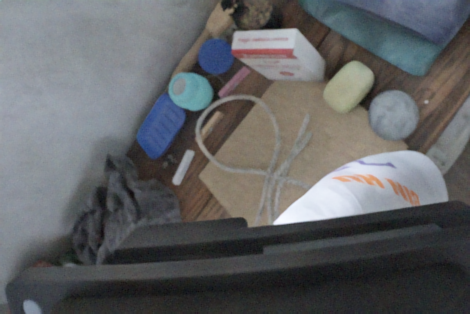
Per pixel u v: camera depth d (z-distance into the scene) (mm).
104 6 552
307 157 569
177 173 696
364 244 65
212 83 689
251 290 62
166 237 85
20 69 519
